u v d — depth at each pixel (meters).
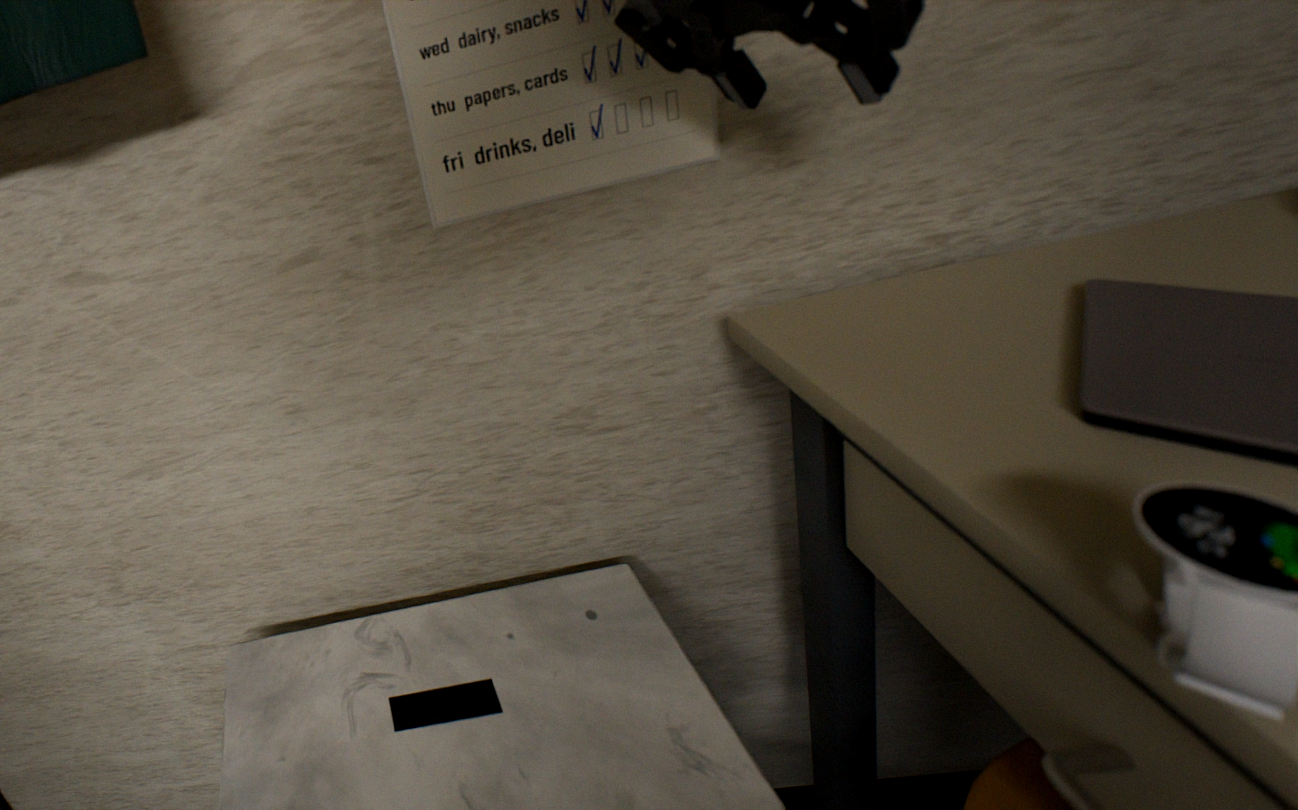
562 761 0.462
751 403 0.543
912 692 0.646
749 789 0.417
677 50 0.407
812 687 0.579
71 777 0.821
